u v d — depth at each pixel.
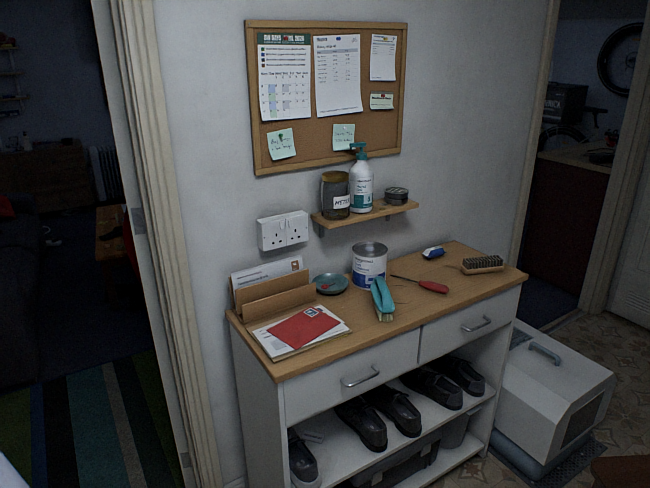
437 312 1.245
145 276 1.257
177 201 1.094
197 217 1.152
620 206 2.425
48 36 4.102
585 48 4.677
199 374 1.303
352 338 1.139
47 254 3.606
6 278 2.177
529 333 1.881
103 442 1.861
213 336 1.303
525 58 1.596
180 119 1.046
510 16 1.486
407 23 1.263
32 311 2.608
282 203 1.271
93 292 3.036
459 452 1.720
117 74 1.042
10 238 2.829
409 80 1.356
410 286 1.377
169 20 0.960
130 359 2.371
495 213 1.813
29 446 1.833
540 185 2.958
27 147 4.018
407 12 1.269
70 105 4.400
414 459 1.588
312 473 1.252
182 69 1.010
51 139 4.413
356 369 1.162
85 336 2.570
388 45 1.261
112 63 1.030
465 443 1.759
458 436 1.702
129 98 0.998
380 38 1.239
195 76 1.030
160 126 1.013
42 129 4.341
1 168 3.946
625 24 4.284
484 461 1.764
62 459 1.776
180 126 1.052
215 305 1.271
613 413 1.970
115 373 2.268
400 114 1.363
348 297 1.323
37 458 1.778
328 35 1.155
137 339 2.544
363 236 1.476
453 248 1.626
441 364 1.716
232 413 1.442
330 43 1.166
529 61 1.612
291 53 1.120
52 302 2.917
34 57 4.101
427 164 1.517
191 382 1.305
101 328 2.644
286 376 1.025
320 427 1.491
